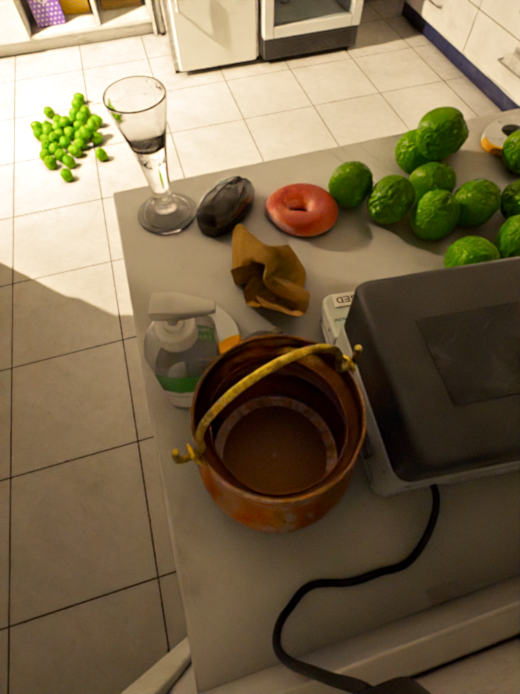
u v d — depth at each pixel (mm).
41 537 1173
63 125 2074
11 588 1111
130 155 2038
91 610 1083
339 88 2305
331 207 514
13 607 1089
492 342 285
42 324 1541
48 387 1410
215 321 451
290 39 2357
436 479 309
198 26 2193
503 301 303
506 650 238
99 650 1039
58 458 1286
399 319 297
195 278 493
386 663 243
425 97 2246
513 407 262
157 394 418
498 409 262
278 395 406
